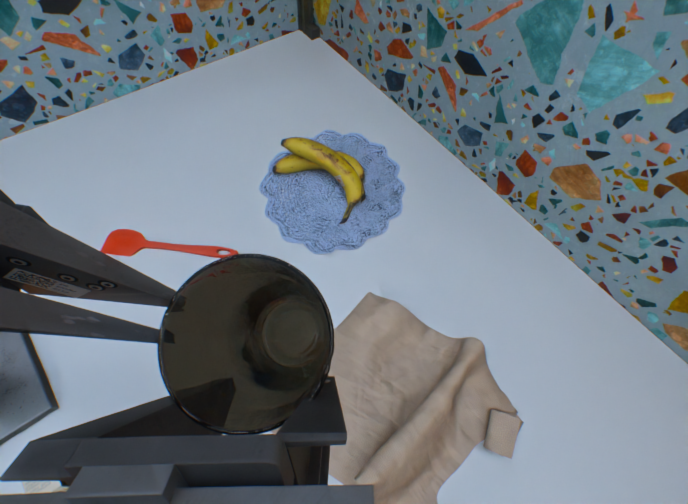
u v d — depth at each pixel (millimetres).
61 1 615
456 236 679
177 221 650
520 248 678
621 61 449
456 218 698
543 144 593
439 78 692
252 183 701
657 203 503
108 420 113
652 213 515
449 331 593
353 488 82
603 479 510
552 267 664
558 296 638
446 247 667
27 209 175
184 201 671
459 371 502
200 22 775
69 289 175
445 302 616
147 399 514
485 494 491
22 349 516
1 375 499
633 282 597
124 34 704
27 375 501
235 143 744
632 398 565
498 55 572
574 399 558
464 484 495
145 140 731
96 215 644
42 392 492
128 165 699
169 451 87
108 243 616
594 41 460
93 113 754
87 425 109
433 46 663
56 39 646
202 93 805
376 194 706
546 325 611
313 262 633
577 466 515
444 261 653
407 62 736
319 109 808
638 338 612
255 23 854
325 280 619
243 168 716
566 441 529
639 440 538
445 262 652
